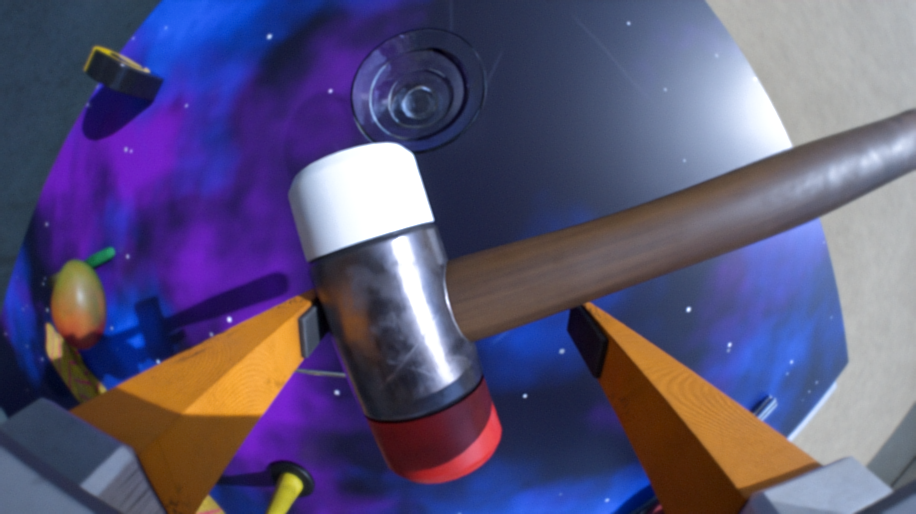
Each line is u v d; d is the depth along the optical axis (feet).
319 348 1.433
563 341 1.440
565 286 0.324
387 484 1.540
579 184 1.351
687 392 0.199
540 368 1.455
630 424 0.233
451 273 0.338
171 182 1.320
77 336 1.161
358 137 1.316
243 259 1.376
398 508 1.566
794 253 1.404
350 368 0.320
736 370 1.488
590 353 0.322
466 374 0.329
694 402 0.187
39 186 1.414
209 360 0.198
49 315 1.411
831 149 0.285
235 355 0.211
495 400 1.474
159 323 1.416
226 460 0.175
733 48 1.254
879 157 0.268
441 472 0.311
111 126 1.263
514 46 1.270
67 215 1.321
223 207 1.343
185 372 0.177
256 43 1.243
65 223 1.328
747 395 1.515
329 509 1.572
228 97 1.275
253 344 0.230
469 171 1.340
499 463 1.525
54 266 1.364
